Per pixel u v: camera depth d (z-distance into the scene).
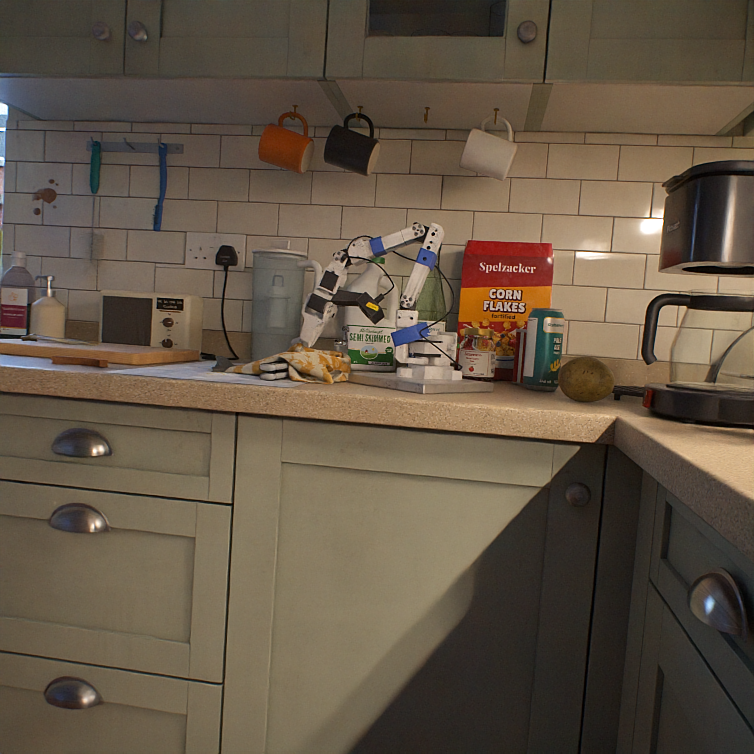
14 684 1.124
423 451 0.996
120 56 1.332
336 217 1.602
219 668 1.066
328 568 1.038
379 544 1.023
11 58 1.368
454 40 1.234
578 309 1.531
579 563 0.972
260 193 1.626
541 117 1.420
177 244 1.666
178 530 1.063
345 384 1.113
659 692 0.778
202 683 1.073
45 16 1.359
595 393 1.041
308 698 1.055
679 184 0.933
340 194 1.597
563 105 1.338
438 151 1.556
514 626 1.000
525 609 0.996
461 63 1.235
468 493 0.998
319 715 1.054
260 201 1.627
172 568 1.077
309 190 1.607
